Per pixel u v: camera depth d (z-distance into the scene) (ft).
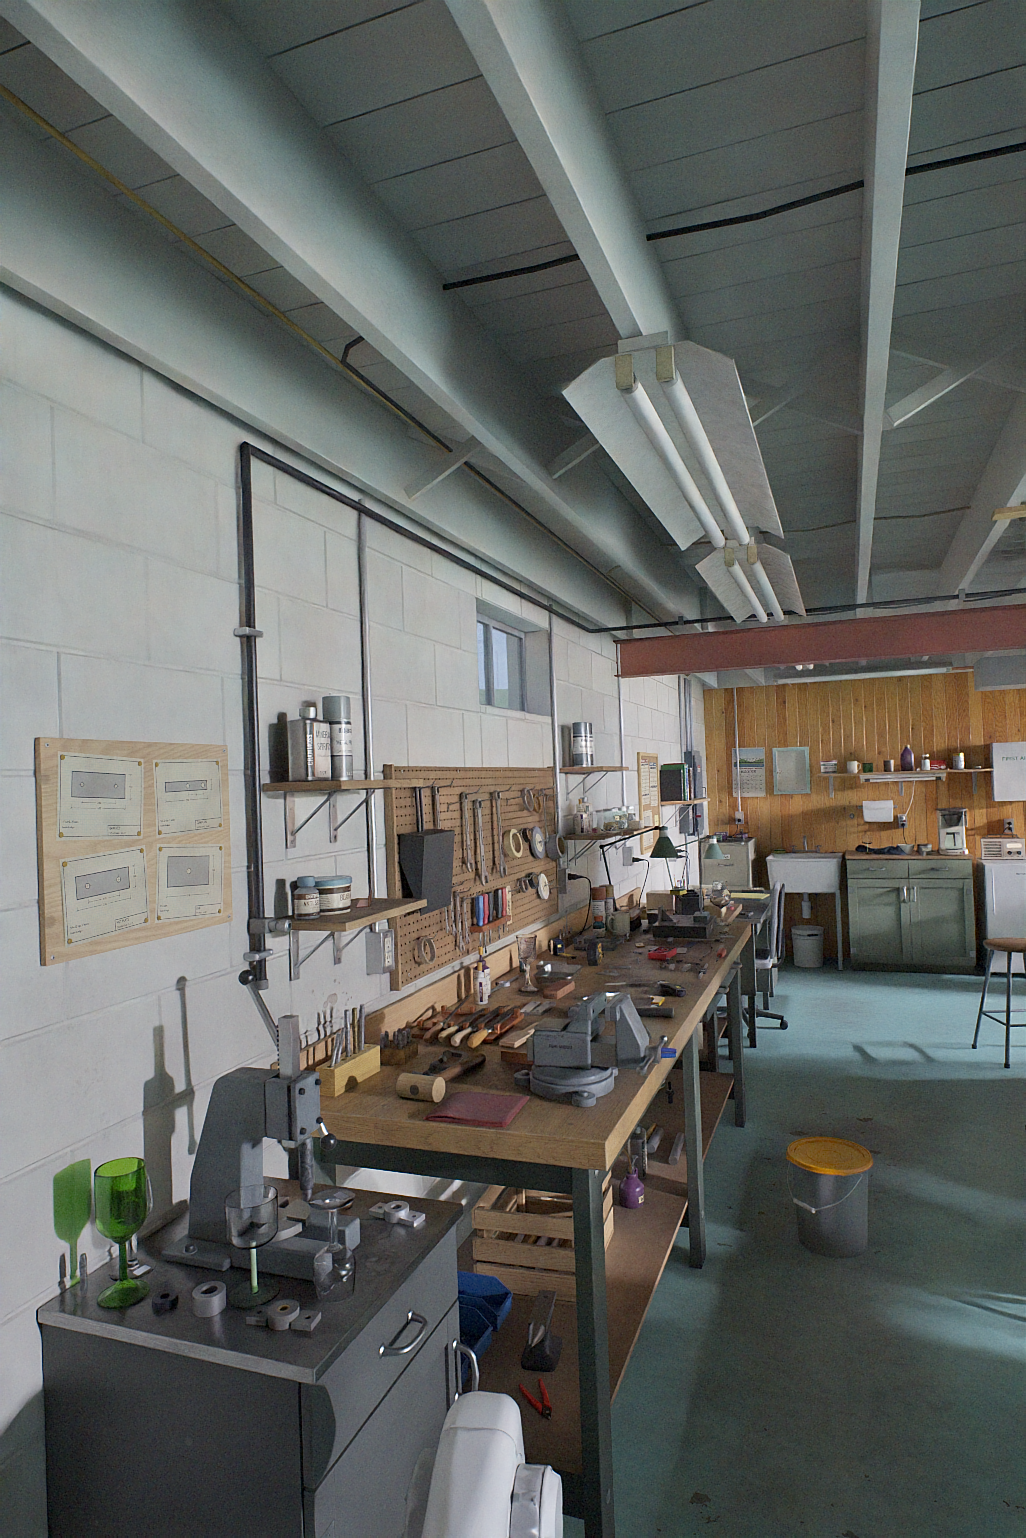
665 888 19.873
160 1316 4.401
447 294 5.822
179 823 5.532
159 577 5.524
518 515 10.883
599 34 3.948
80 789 4.833
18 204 4.326
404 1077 6.405
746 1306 8.720
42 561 4.720
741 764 25.789
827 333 6.717
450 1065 6.989
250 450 6.273
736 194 5.070
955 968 22.350
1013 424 8.177
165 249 5.273
